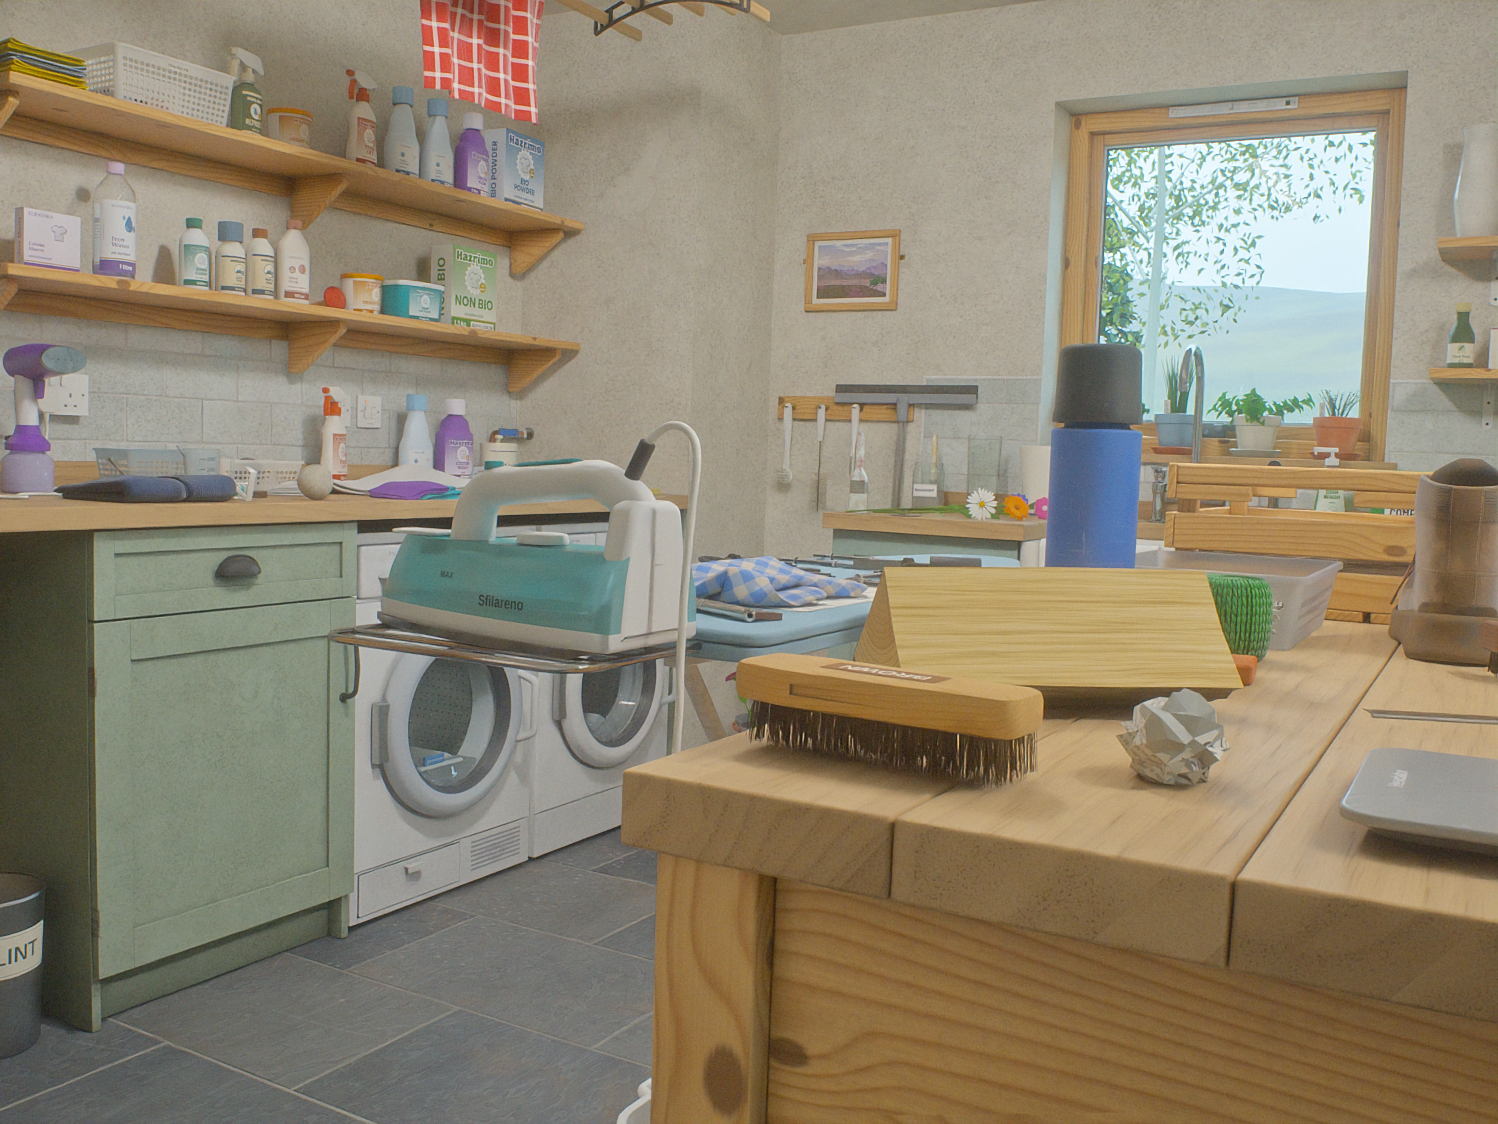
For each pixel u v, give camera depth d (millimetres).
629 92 3876
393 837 2944
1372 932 514
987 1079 629
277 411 3334
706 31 3759
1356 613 1492
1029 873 583
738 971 674
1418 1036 535
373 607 2845
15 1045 2211
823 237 4079
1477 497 1166
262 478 3098
